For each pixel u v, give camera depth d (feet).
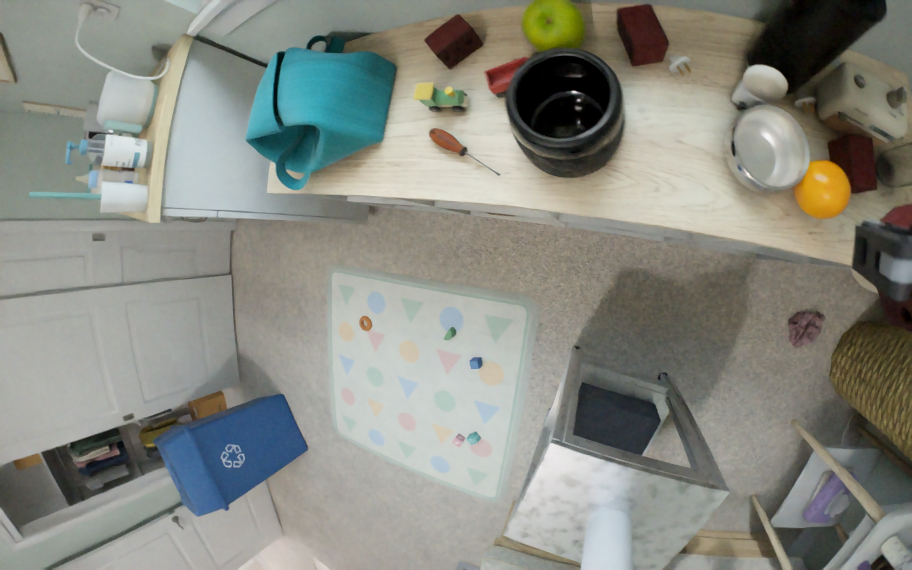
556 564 2.578
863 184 0.657
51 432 2.118
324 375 5.045
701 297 2.764
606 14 1.181
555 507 1.596
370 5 1.471
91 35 0.965
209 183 1.976
